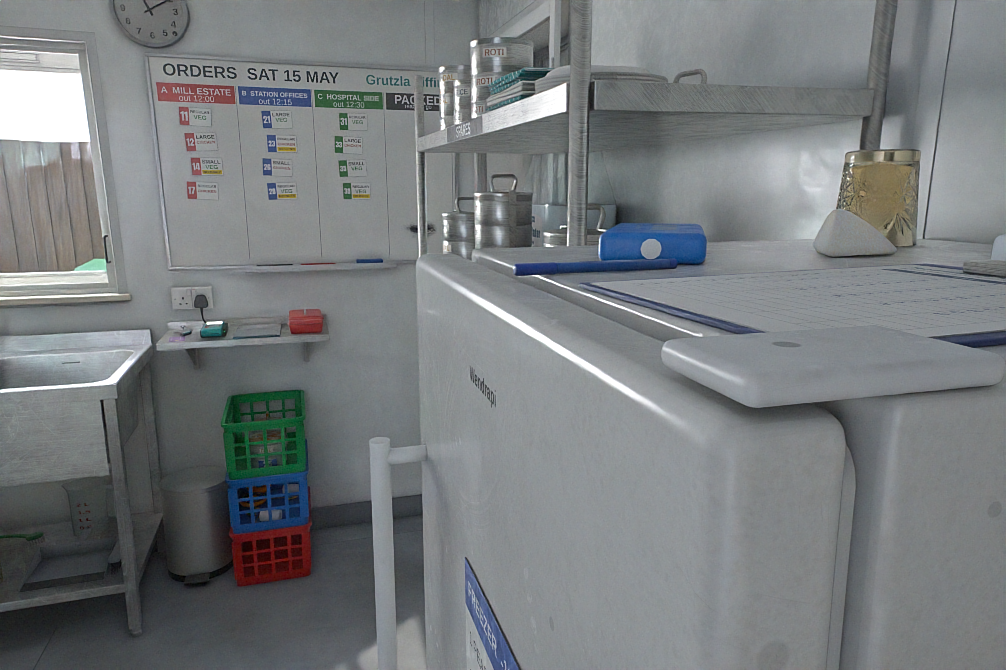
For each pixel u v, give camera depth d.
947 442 0.245
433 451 0.735
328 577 2.815
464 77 1.730
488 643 0.535
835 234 0.684
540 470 0.397
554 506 0.377
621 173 1.775
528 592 0.434
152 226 2.784
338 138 2.900
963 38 0.874
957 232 0.894
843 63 1.057
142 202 2.758
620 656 0.307
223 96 2.755
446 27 2.947
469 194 3.111
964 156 0.880
